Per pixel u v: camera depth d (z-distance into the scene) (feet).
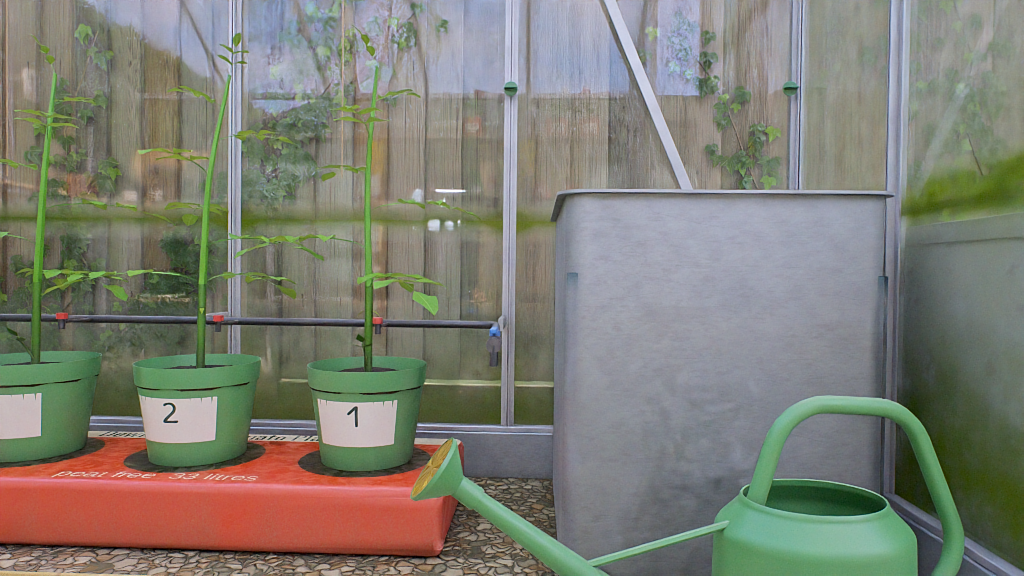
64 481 3.320
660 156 5.534
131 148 5.710
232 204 4.654
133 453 3.798
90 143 5.737
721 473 2.868
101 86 5.704
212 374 3.527
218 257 5.654
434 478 1.889
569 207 2.920
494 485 4.422
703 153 5.506
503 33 5.582
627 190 2.824
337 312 5.661
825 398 2.155
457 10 5.560
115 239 5.757
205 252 3.795
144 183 5.745
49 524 3.296
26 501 3.301
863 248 2.825
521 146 5.566
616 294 2.873
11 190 5.790
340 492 3.248
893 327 3.255
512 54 4.551
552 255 5.579
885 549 1.954
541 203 5.590
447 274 5.616
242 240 5.675
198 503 3.262
